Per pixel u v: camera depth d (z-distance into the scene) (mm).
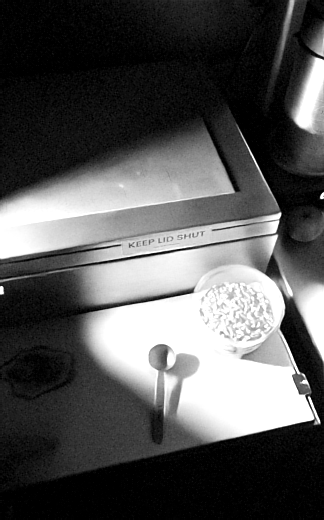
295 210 763
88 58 907
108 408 615
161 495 783
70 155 683
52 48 876
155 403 612
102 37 881
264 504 1366
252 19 918
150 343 673
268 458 739
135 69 821
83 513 757
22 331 680
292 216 762
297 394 632
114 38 887
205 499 911
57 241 588
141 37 897
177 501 860
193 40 926
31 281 620
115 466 576
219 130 726
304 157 793
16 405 615
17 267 595
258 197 642
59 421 604
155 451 585
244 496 990
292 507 1363
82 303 688
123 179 655
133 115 742
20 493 567
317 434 825
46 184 646
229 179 662
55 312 691
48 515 711
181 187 648
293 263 764
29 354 658
